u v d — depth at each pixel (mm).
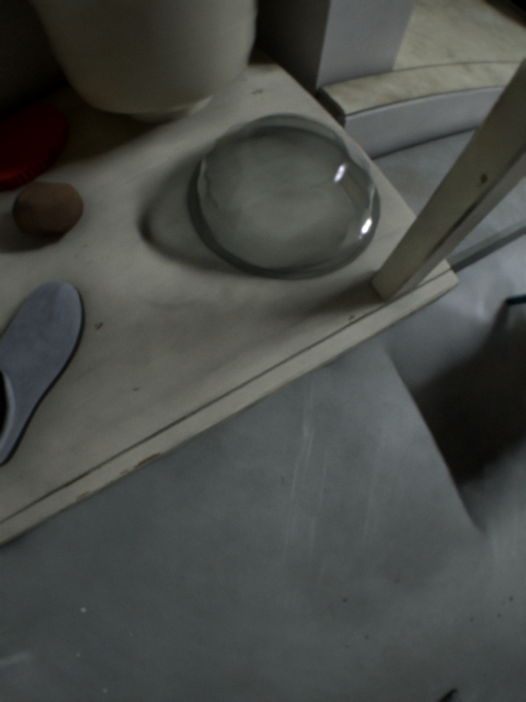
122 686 708
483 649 714
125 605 735
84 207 441
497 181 188
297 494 764
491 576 738
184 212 439
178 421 412
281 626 731
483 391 788
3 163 426
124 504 761
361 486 766
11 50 350
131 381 416
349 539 753
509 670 701
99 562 746
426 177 665
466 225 257
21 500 400
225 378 416
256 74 470
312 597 739
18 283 430
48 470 404
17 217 400
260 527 757
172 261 432
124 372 417
